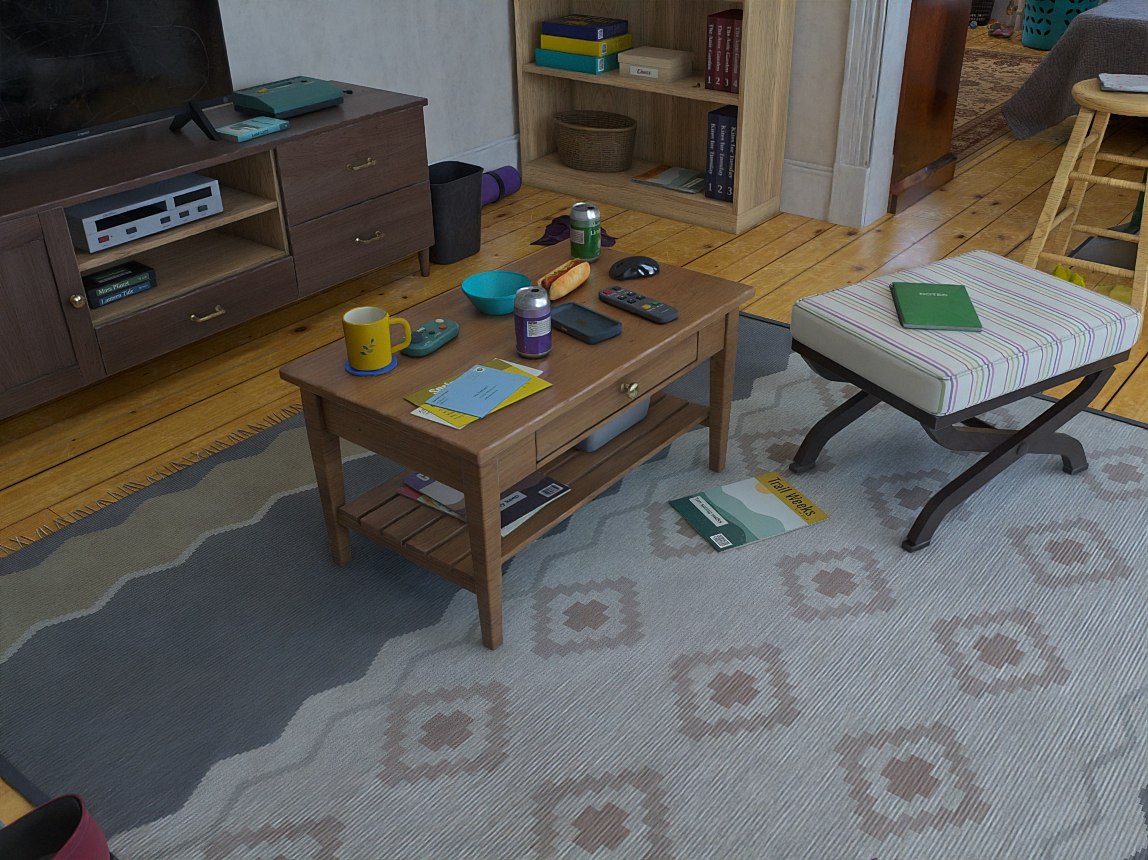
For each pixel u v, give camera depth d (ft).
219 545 7.512
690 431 8.728
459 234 11.888
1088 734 5.875
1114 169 14.455
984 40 21.870
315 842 5.362
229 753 5.872
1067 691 6.155
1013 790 5.553
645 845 5.312
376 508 7.058
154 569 7.290
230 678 6.375
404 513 6.975
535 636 6.637
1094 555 7.233
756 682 6.259
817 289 11.190
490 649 6.546
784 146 12.853
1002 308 7.418
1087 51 14.886
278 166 9.696
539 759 5.794
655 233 12.696
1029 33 21.026
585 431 6.611
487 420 5.992
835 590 6.965
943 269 8.024
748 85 11.827
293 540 7.548
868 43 11.769
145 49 9.162
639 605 6.876
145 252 10.147
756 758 5.769
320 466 6.892
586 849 5.297
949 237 12.402
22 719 6.118
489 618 6.409
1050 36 20.733
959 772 5.662
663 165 13.795
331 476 6.923
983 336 7.047
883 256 11.940
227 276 9.695
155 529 7.693
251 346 10.279
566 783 5.650
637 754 5.811
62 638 6.710
